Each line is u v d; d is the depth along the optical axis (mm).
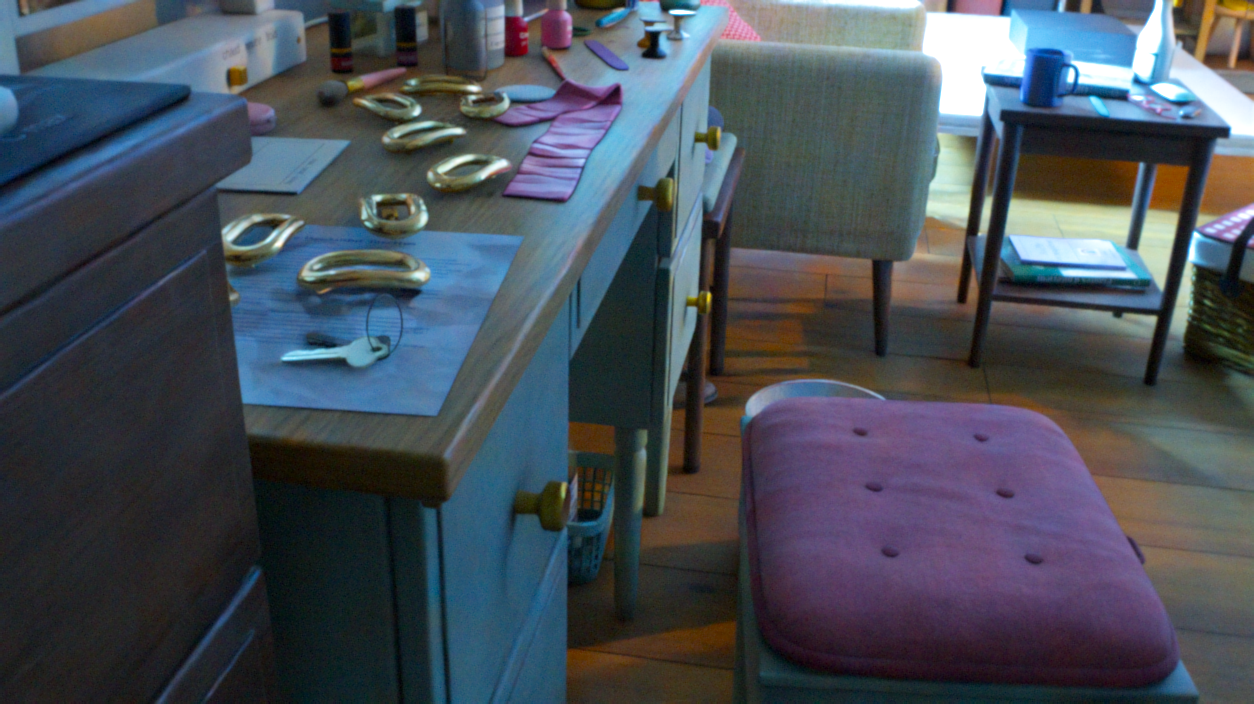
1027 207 3314
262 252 679
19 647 321
